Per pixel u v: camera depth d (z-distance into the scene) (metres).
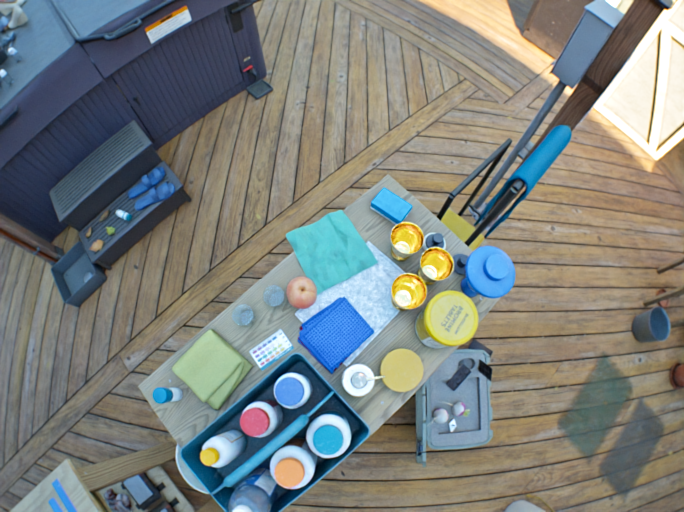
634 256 1.840
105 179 1.594
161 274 1.795
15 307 1.702
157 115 1.884
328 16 2.628
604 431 1.465
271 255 1.836
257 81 2.271
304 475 0.583
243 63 2.066
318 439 0.599
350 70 2.348
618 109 2.148
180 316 1.715
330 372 0.805
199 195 1.970
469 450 1.480
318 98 2.239
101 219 1.708
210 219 1.913
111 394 1.553
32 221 1.628
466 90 2.297
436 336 0.706
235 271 1.804
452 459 1.468
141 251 1.844
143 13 1.286
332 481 1.438
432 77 2.337
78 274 1.776
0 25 1.300
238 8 1.662
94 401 1.533
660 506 1.248
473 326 0.714
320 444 0.596
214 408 0.771
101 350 1.635
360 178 2.008
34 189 1.512
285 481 0.569
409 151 2.080
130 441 1.470
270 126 2.151
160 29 1.426
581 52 0.794
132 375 1.595
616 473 1.367
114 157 1.643
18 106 1.113
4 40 1.257
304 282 0.815
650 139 2.060
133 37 1.352
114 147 1.668
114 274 1.793
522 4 2.886
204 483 0.633
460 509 1.372
